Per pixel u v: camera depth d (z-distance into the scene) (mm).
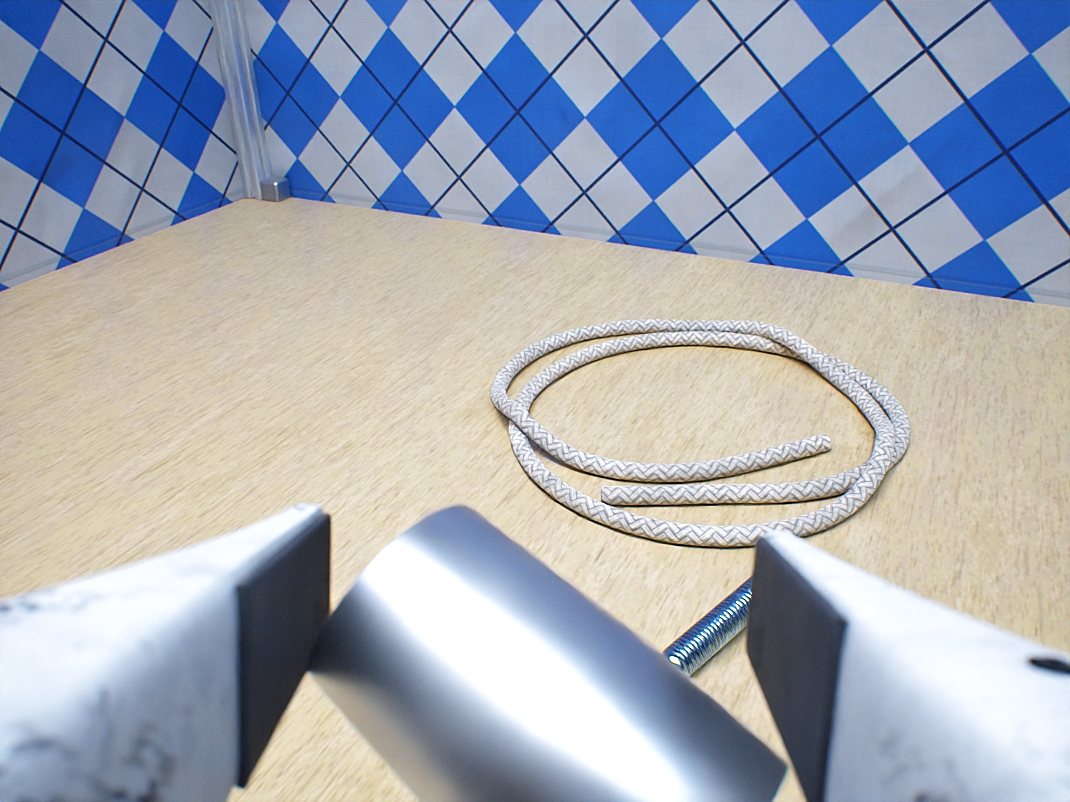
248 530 96
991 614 319
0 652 59
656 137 622
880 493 385
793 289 588
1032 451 411
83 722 55
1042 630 312
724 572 342
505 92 659
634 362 499
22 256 622
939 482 391
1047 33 494
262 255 667
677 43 587
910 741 64
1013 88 513
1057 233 537
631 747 85
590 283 605
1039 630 312
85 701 56
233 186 786
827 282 597
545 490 387
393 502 386
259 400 470
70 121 634
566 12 611
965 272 571
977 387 466
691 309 562
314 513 107
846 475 383
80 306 587
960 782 57
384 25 679
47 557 358
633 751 85
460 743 88
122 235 693
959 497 381
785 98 572
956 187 551
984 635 73
